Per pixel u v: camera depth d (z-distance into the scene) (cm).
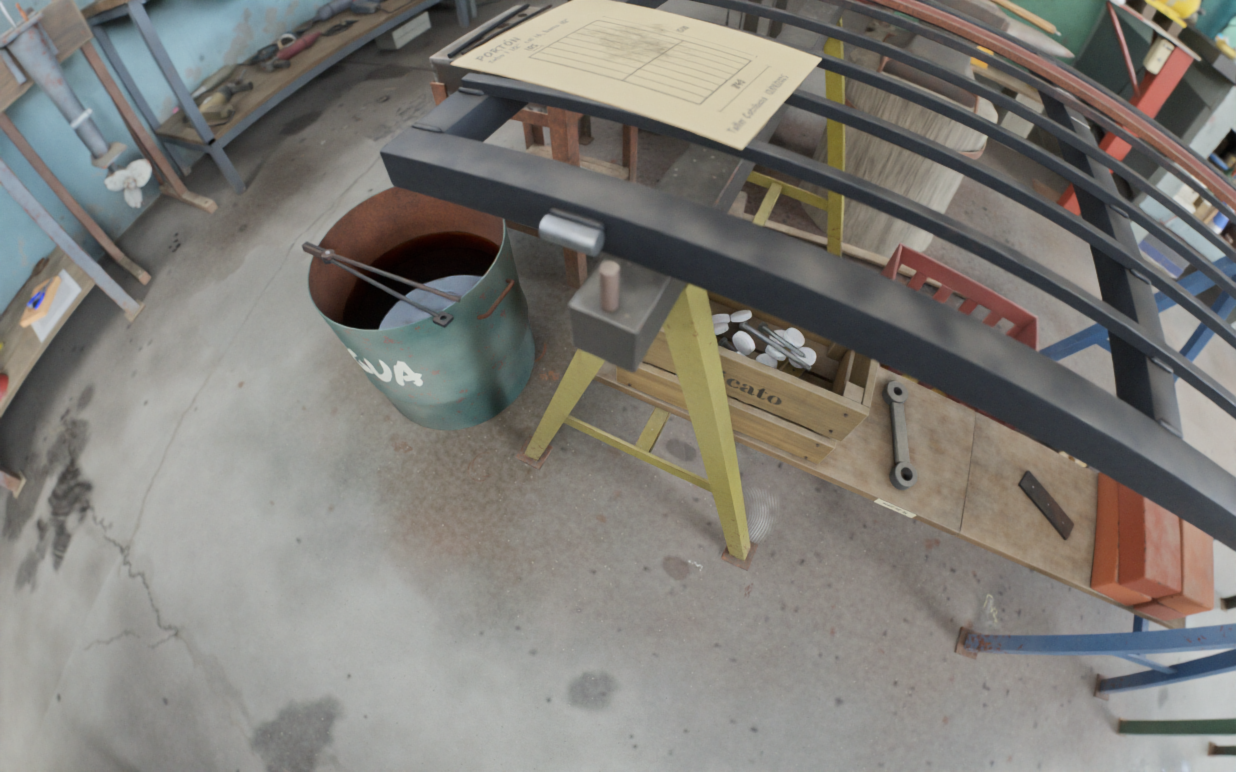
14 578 78.9
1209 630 38.5
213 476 99.9
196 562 89.6
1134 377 26.4
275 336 119.8
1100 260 34.1
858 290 26.9
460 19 211.5
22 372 88.4
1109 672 77.4
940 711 78.6
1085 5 160.5
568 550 95.8
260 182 154.6
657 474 103.7
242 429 106.3
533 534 97.2
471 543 95.9
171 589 85.8
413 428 107.7
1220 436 107.4
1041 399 23.9
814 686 82.9
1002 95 40.4
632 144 115.7
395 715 78.8
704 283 30.7
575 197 30.1
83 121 87.3
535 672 84.4
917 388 78.5
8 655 67.7
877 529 97.7
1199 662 46.5
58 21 68.7
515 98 35.9
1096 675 77.6
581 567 94.3
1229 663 39.0
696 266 29.8
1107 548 60.0
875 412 76.2
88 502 93.3
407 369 82.6
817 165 30.5
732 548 90.1
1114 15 87.6
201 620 83.4
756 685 83.4
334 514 97.4
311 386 112.4
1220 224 107.5
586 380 59.0
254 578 89.3
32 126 89.8
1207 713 65.7
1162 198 35.9
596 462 104.8
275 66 148.1
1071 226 30.9
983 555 94.0
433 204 95.5
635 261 32.0
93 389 110.8
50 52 66.2
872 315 26.2
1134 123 45.1
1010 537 65.6
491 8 228.9
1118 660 78.4
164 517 93.9
